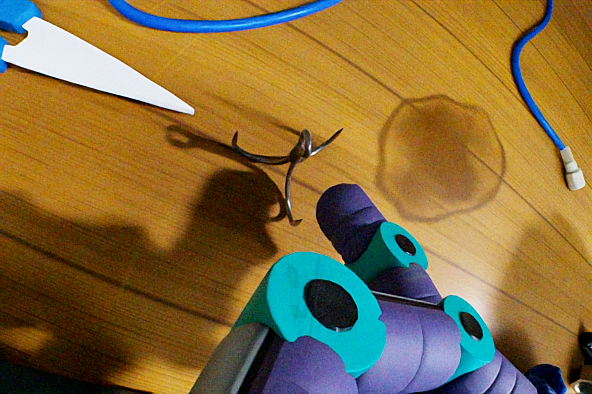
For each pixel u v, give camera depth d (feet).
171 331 0.253
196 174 0.252
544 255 0.561
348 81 0.325
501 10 0.453
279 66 0.279
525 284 0.536
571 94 0.590
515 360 0.543
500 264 0.494
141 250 0.231
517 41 0.481
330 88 0.315
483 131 0.449
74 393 0.171
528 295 0.544
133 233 0.224
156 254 0.239
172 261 0.249
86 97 0.174
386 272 0.226
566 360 0.653
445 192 0.417
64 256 0.186
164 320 0.248
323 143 0.309
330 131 0.322
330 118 0.320
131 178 0.216
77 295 0.196
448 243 0.430
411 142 0.382
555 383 0.484
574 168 0.555
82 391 0.180
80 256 0.196
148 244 0.234
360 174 0.349
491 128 0.458
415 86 0.375
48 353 0.179
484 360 0.164
